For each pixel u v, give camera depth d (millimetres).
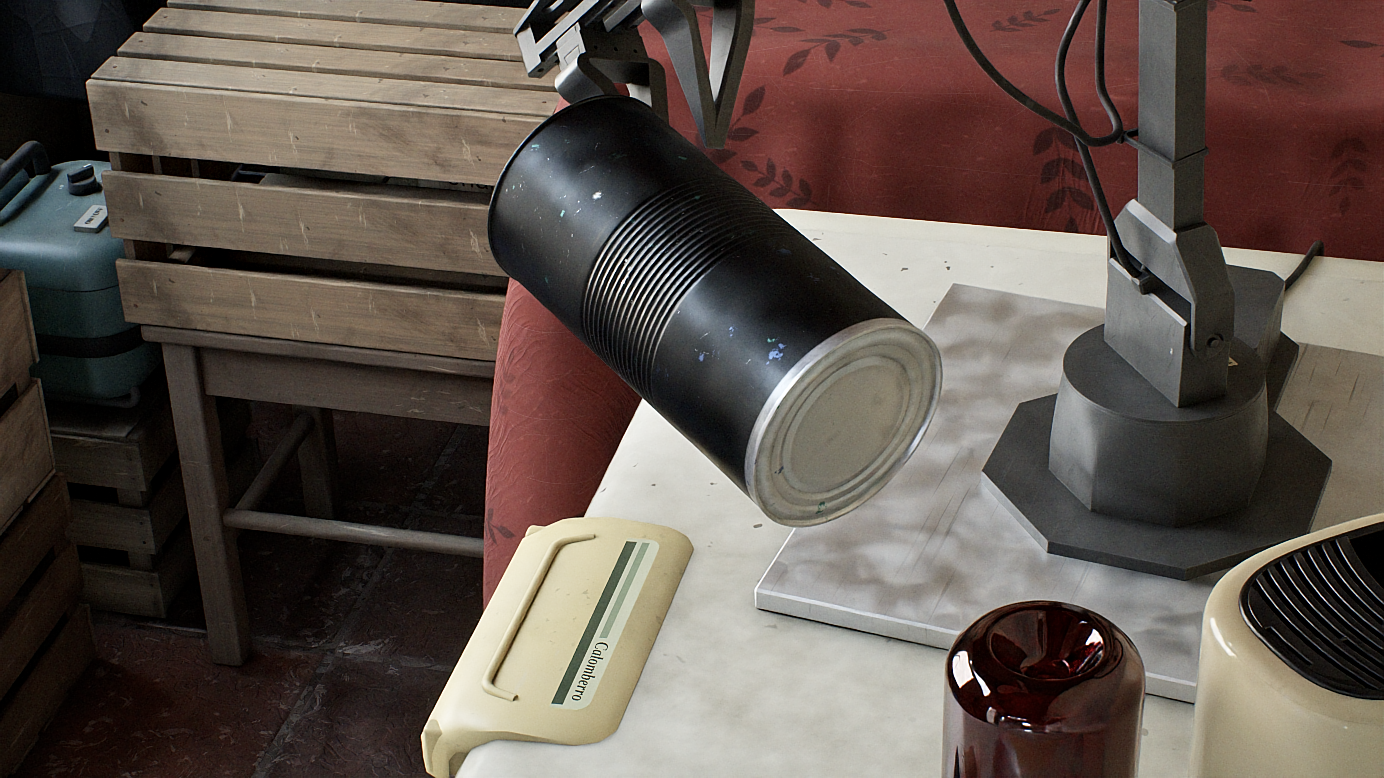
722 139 1189
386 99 2561
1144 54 1505
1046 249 1938
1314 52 2124
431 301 2655
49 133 3994
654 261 1107
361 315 2686
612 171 1141
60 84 3032
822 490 1103
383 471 3346
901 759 1452
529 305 2253
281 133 2593
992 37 2154
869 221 1983
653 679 1520
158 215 2682
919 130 2121
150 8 2969
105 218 2935
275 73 2619
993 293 1856
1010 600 1549
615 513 1670
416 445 3396
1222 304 1535
